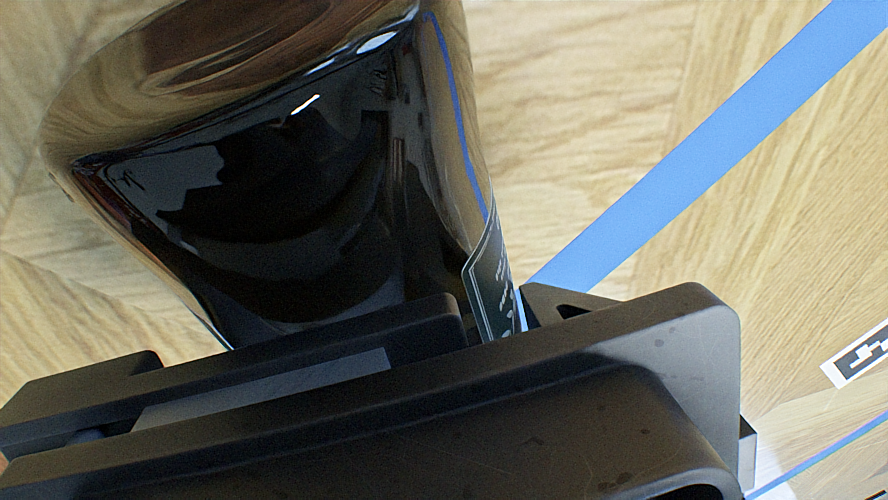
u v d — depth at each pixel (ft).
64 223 0.462
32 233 0.461
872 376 1.082
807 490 1.615
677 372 0.208
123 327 0.559
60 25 0.355
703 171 0.569
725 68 0.488
